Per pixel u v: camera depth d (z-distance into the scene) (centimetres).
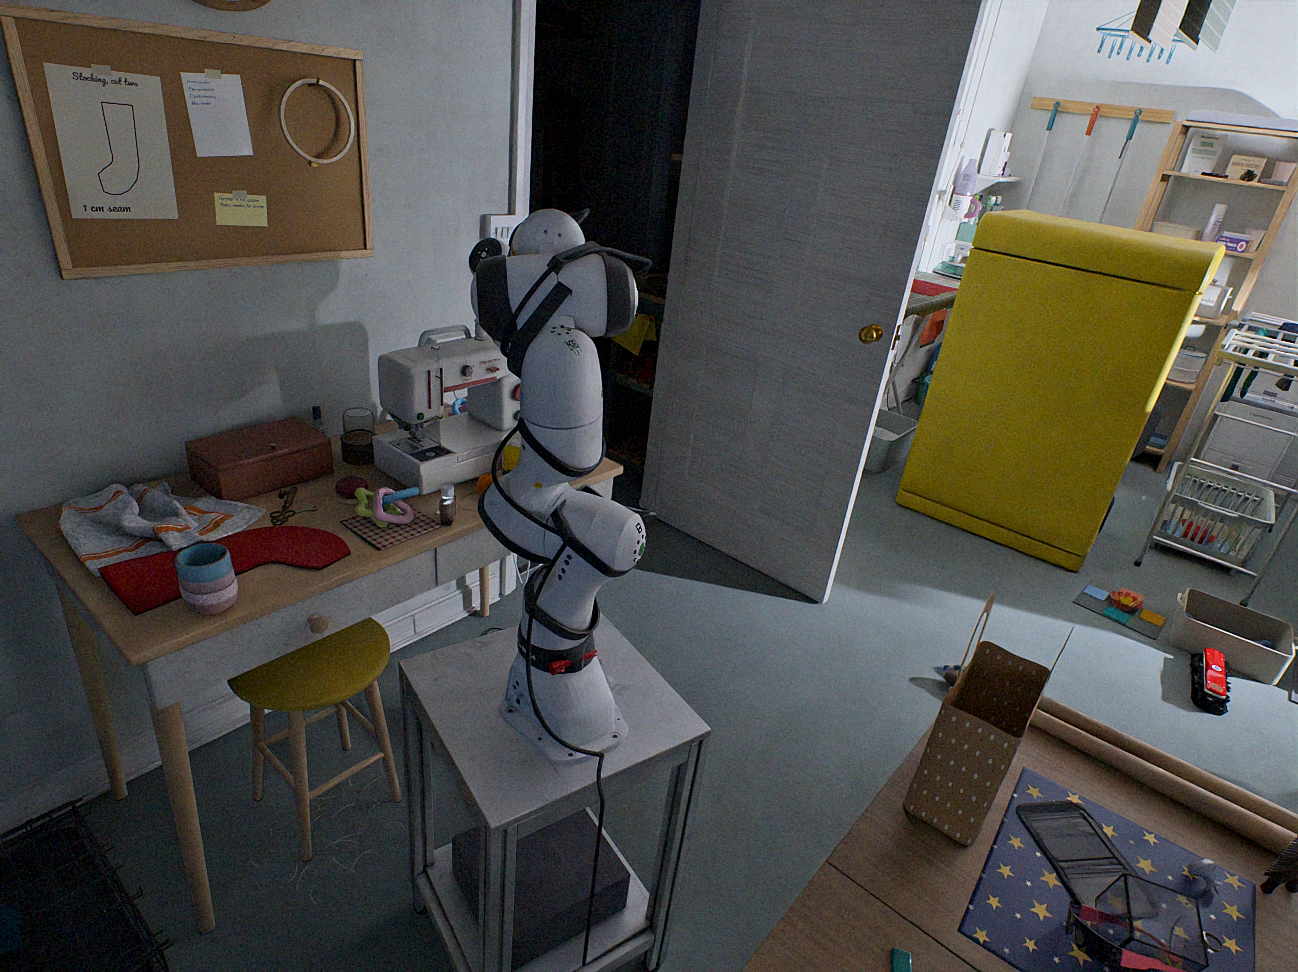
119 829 170.1
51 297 136.7
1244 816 108.1
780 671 243.9
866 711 232.0
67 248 134.7
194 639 121.5
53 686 162.5
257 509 154.0
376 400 196.2
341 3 154.5
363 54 161.5
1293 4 369.7
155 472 161.7
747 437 278.7
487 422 183.3
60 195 131.6
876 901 93.2
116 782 173.8
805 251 242.9
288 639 136.6
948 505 344.3
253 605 128.6
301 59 152.1
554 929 140.0
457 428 180.1
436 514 160.9
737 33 236.2
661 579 282.2
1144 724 241.5
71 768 171.3
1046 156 453.7
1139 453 416.6
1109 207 441.1
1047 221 296.6
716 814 192.2
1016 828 105.6
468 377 168.6
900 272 225.3
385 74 166.5
